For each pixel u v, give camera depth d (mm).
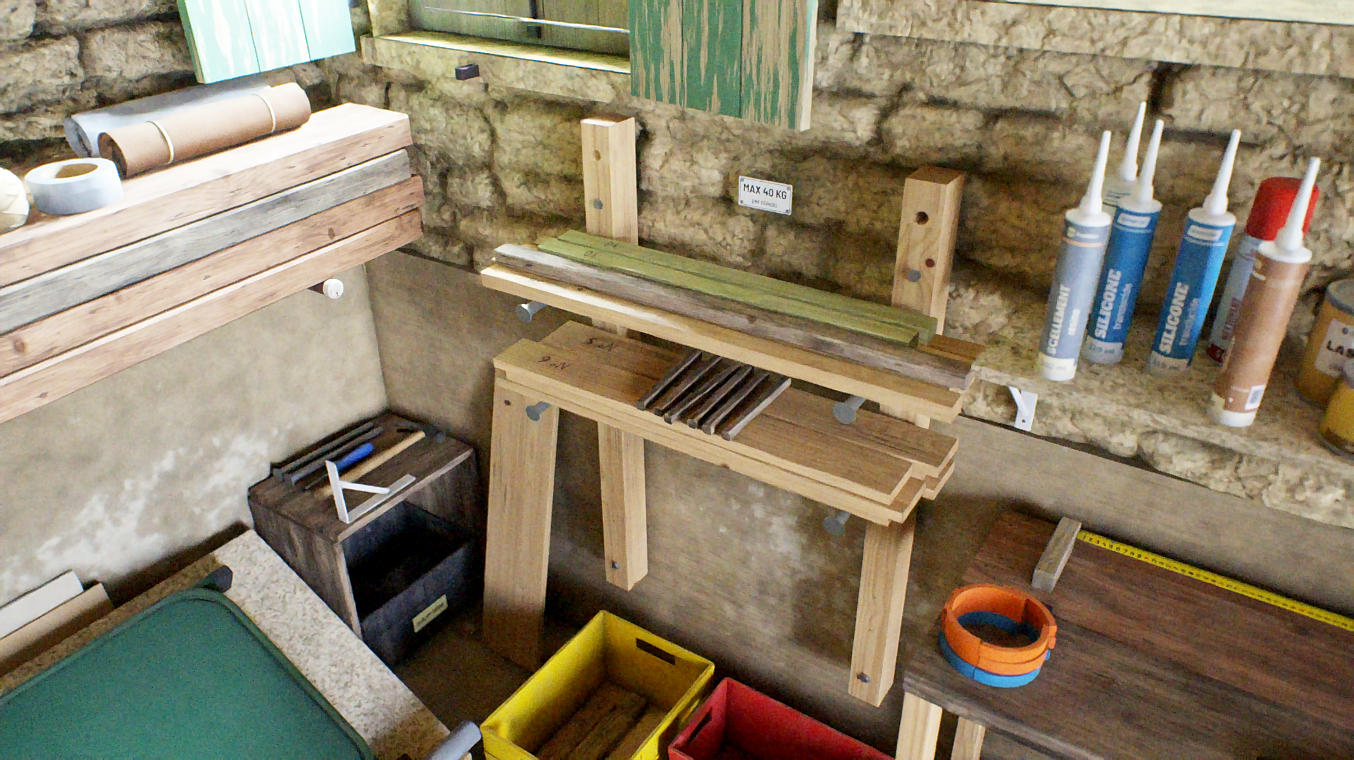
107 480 1977
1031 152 1388
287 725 1883
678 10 1494
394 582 2576
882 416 1577
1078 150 1353
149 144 1602
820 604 1973
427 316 2310
